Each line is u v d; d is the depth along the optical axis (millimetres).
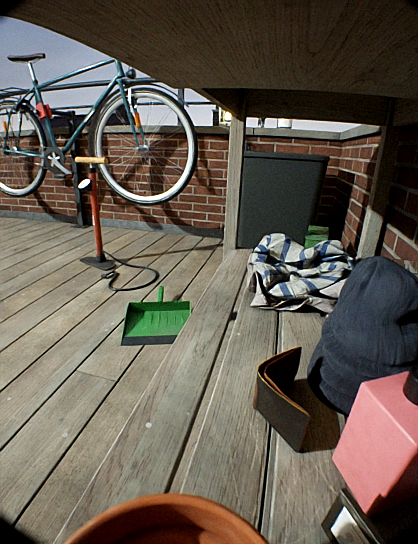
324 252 799
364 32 171
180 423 361
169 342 984
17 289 1282
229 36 203
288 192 1360
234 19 172
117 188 1835
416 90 298
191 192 2089
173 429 352
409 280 328
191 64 283
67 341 961
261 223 1451
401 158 802
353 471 275
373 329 356
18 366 828
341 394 382
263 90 821
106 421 681
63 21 167
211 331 552
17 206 2497
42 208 2440
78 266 1563
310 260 813
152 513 168
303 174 1312
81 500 261
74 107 2208
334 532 229
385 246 875
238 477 297
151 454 318
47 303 1184
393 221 830
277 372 392
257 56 248
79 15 161
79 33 192
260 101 835
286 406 323
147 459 312
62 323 1058
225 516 159
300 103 812
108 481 283
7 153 1887
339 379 389
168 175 2081
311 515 258
